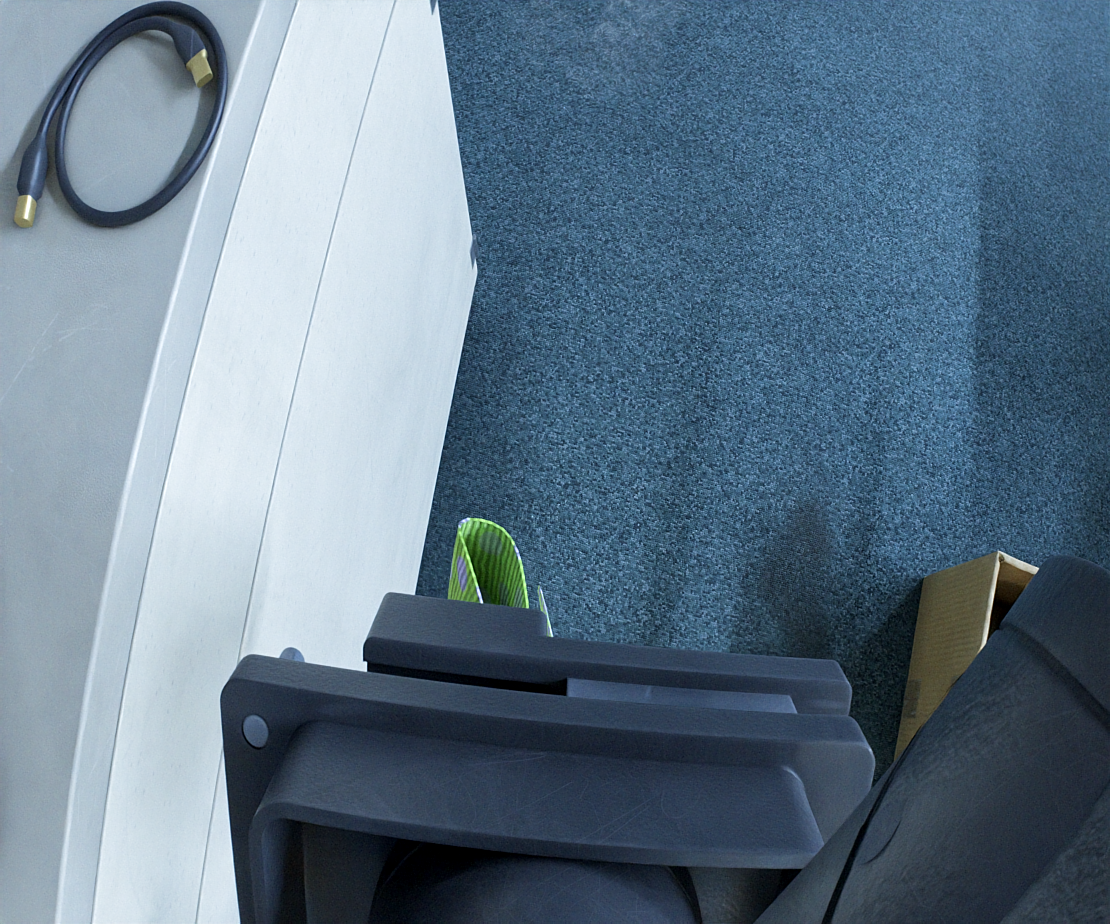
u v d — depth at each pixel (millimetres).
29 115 371
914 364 1306
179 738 424
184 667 421
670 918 103
